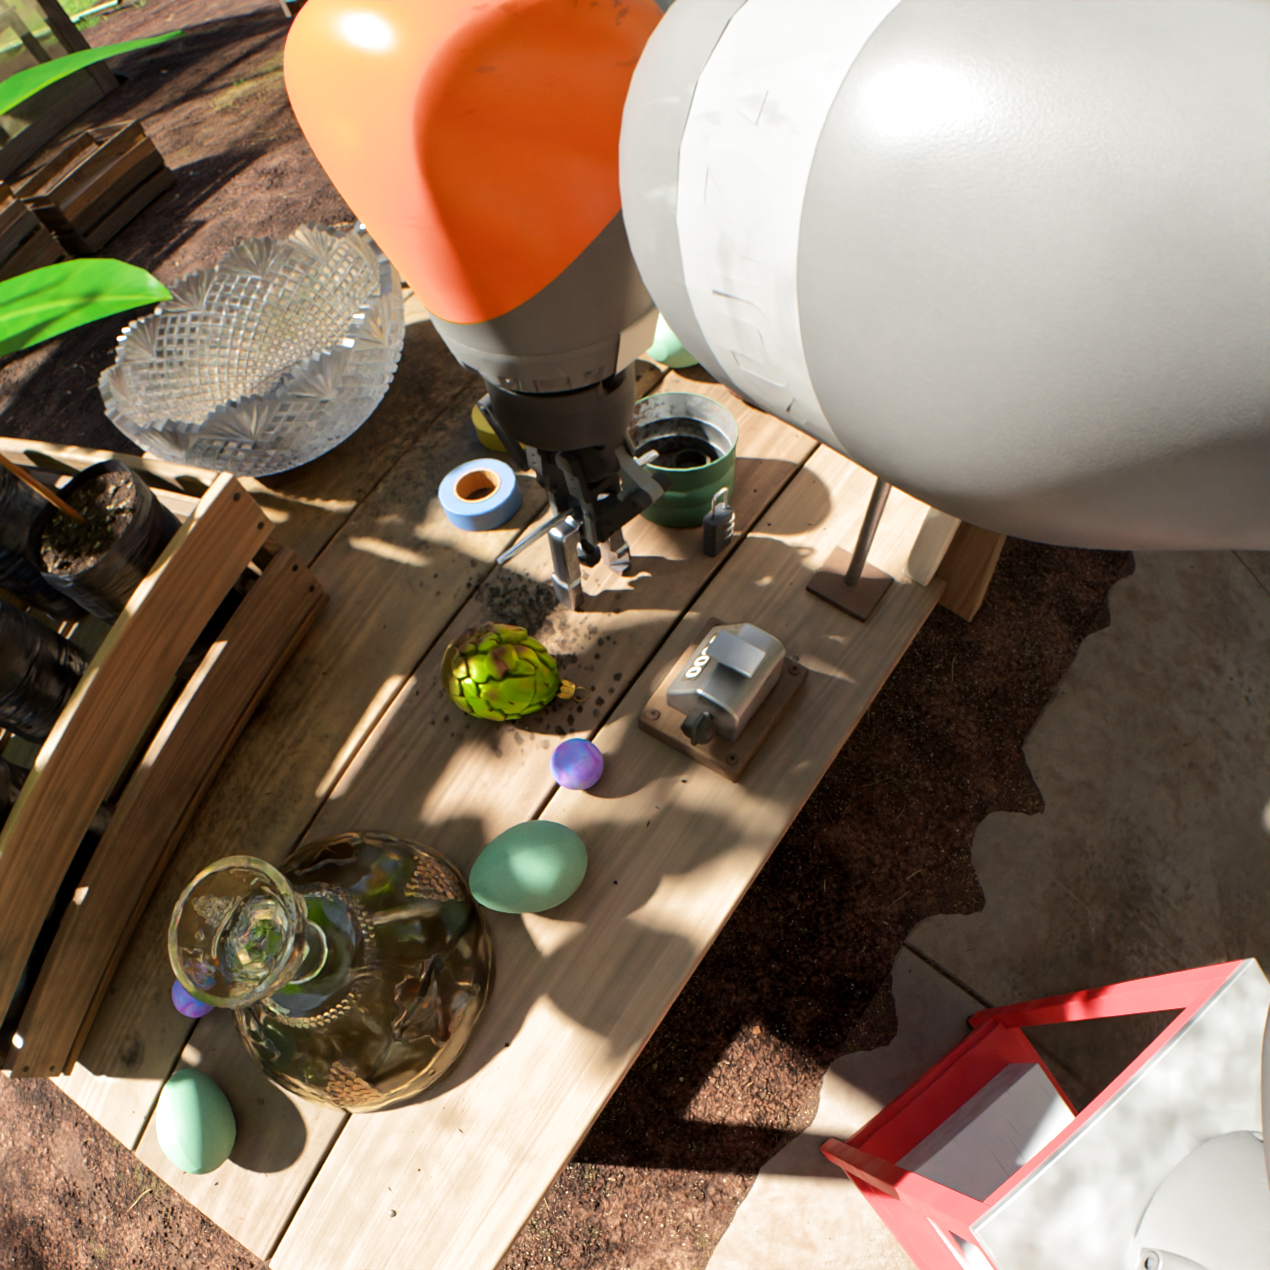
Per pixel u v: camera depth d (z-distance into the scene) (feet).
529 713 1.604
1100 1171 1.817
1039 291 0.189
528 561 1.626
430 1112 1.773
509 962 1.722
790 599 1.563
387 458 1.632
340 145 0.353
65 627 1.718
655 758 1.642
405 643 1.681
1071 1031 3.985
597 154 0.379
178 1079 1.692
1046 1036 4.008
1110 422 0.235
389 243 0.511
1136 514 0.296
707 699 1.419
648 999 1.693
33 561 1.106
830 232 0.217
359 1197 1.812
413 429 1.618
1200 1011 1.758
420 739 1.700
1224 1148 1.690
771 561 1.558
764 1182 4.285
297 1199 1.835
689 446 1.510
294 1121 1.816
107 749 1.347
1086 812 3.850
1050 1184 1.838
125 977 1.845
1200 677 3.623
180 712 1.480
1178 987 2.030
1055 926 3.946
